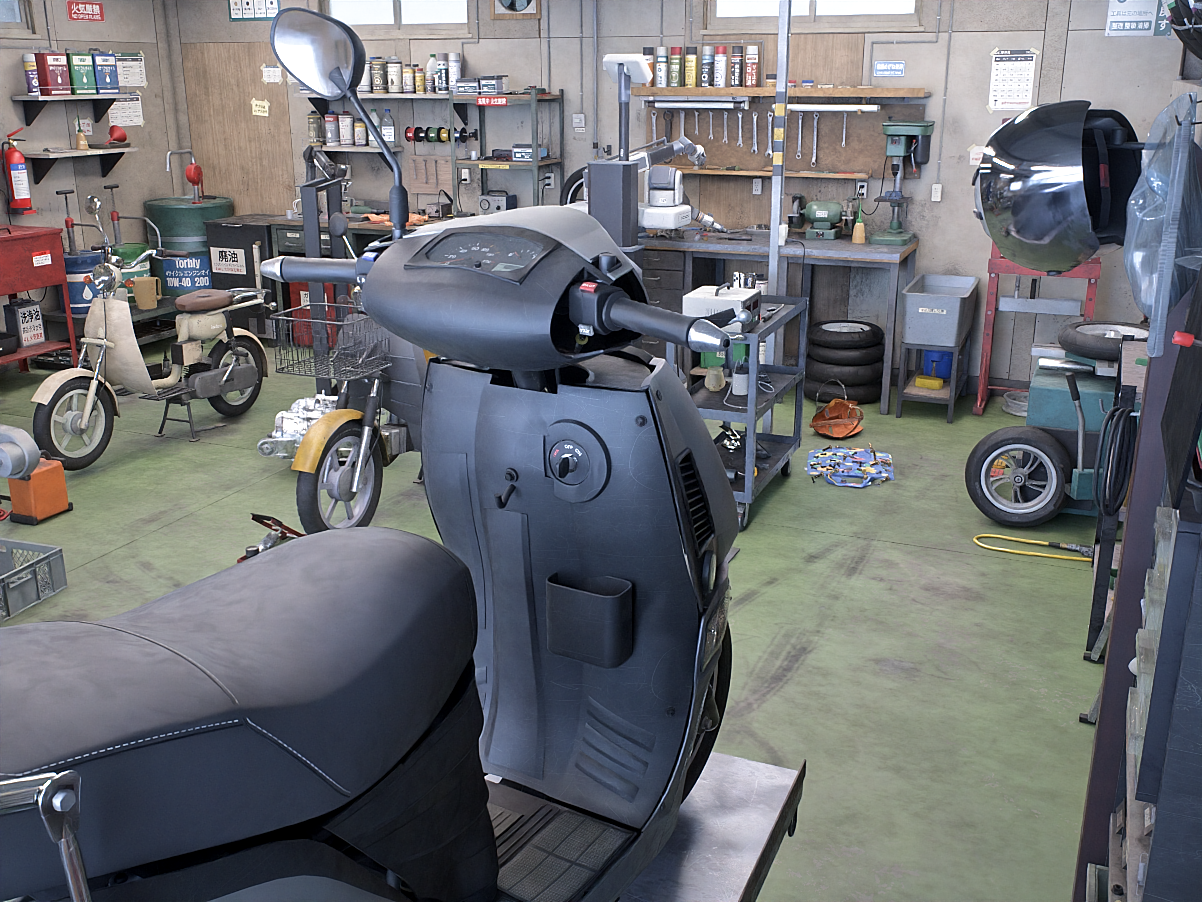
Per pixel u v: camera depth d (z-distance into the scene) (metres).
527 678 1.633
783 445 5.248
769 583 4.161
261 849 0.961
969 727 3.246
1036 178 1.790
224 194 8.228
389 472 5.324
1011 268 6.045
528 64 7.078
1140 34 5.785
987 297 6.151
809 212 6.434
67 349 7.557
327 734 1.021
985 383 6.279
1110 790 2.165
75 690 0.892
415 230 1.502
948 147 6.280
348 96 1.492
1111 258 6.121
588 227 1.441
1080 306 5.993
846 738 3.195
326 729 1.021
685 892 1.902
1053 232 1.816
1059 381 4.633
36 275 6.602
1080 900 2.250
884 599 4.033
